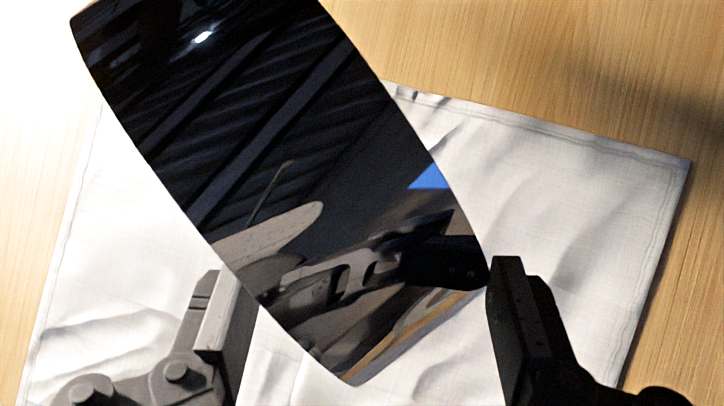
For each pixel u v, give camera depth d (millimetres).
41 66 353
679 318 308
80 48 124
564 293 315
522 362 119
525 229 317
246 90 113
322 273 119
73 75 351
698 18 302
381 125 115
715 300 305
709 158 304
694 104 304
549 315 133
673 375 309
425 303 139
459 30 319
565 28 312
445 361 324
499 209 318
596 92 310
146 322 347
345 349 133
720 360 306
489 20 317
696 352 307
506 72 317
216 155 112
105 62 119
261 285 116
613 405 112
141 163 345
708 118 303
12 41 356
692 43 303
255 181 112
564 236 314
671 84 305
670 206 306
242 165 112
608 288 312
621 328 311
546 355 118
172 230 344
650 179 307
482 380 322
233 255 113
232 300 133
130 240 347
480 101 319
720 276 304
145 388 116
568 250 314
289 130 113
